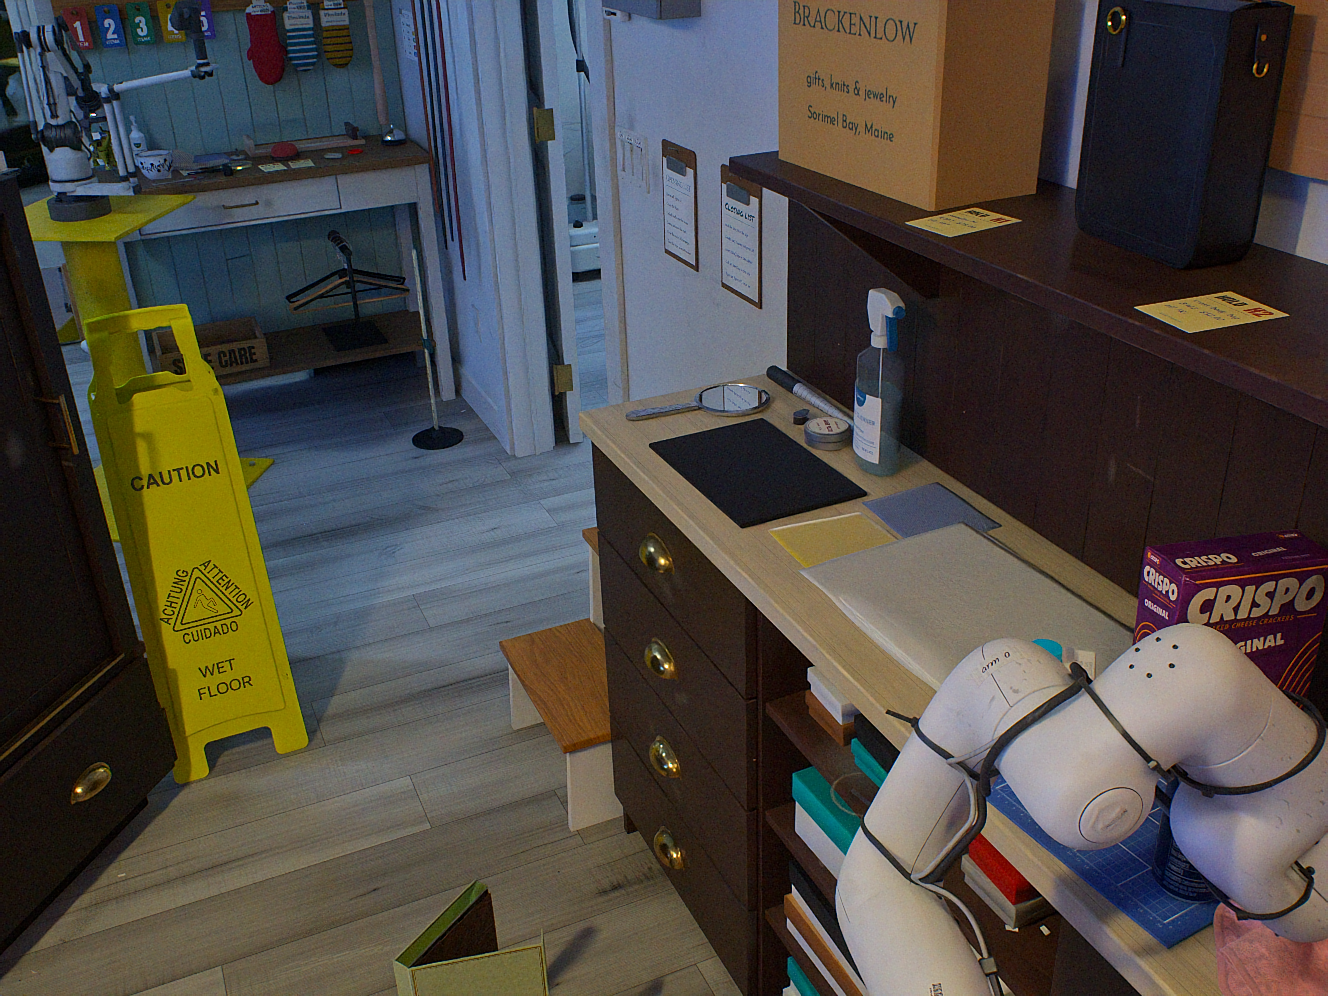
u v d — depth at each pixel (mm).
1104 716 779
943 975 855
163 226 3901
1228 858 831
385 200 4146
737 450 1906
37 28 3321
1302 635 1201
